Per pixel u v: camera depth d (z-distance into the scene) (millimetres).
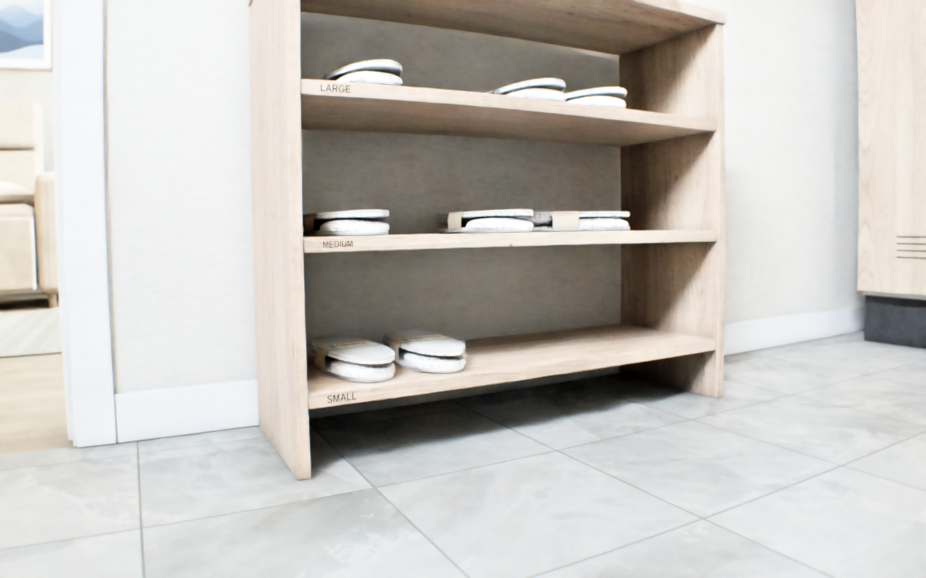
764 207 1794
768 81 1780
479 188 1365
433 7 1160
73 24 986
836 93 1943
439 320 1339
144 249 1073
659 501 806
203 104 1104
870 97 1761
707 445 1009
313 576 642
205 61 1101
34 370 1658
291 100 868
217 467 952
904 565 603
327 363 1071
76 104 997
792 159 1846
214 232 1126
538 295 1447
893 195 1719
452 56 1320
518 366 1072
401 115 1067
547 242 1076
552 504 812
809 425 1082
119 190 1048
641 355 1187
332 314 1234
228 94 1123
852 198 2008
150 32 1055
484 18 1228
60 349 1957
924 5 1598
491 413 1235
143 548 691
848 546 654
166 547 695
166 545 700
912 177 1666
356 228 943
